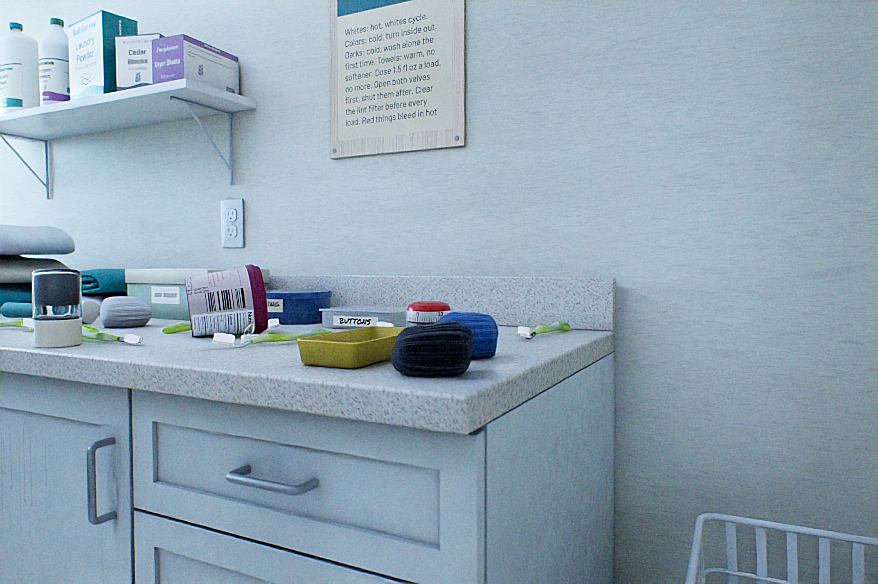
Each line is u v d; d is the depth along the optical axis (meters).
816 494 0.964
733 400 1.012
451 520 0.590
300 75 1.395
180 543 0.764
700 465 1.039
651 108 1.054
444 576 0.596
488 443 0.593
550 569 0.772
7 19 1.900
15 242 1.482
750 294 0.995
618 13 1.074
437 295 1.218
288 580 0.686
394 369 0.690
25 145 1.881
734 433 1.013
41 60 1.595
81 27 1.521
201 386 0.702
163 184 1.611
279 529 0.689
